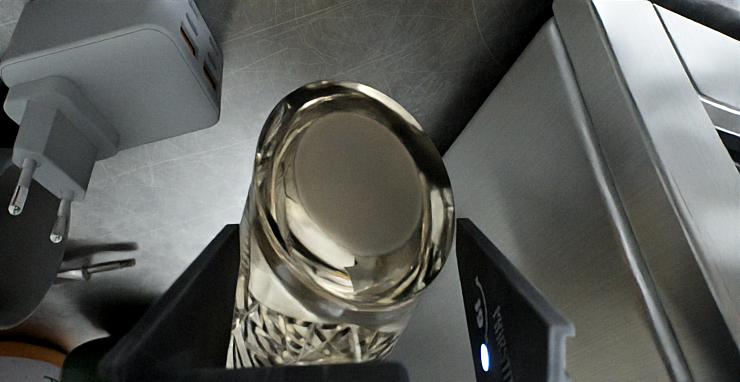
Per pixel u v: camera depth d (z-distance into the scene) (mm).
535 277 198
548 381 91
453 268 253
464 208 251
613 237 169
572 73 198
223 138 283
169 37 192
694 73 202
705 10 246
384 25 233
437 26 236
